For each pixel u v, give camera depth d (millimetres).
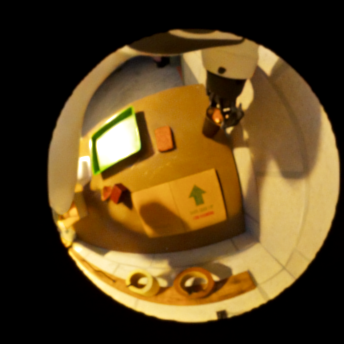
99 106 1173
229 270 236
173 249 408
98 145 371
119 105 1208
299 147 111
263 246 283
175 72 1216
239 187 407
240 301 80
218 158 399
